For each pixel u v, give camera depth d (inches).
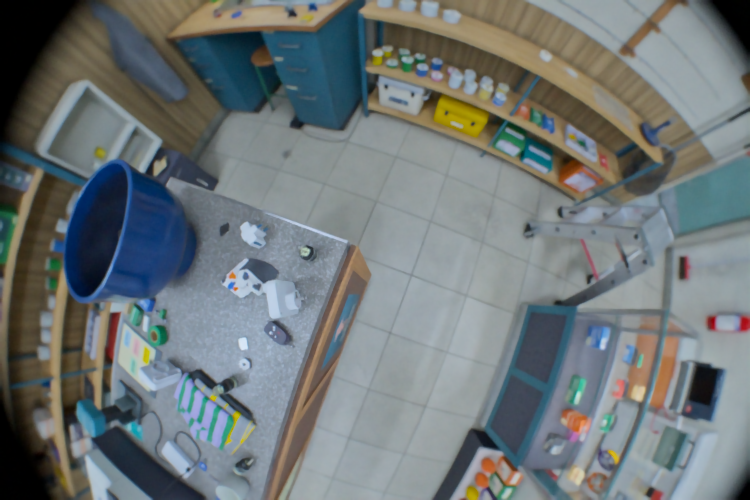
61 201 19.25
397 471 46.62
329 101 44.61
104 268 10.99
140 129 29.34
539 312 45.44
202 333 15.63
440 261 54.80
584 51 26.06
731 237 31.88
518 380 43.18
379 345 51.22
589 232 37.90
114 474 8.01
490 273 55.13
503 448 36.38
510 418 39.62
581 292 45.49
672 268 56.85
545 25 25.45
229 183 54.62
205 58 33.57
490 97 42.84
